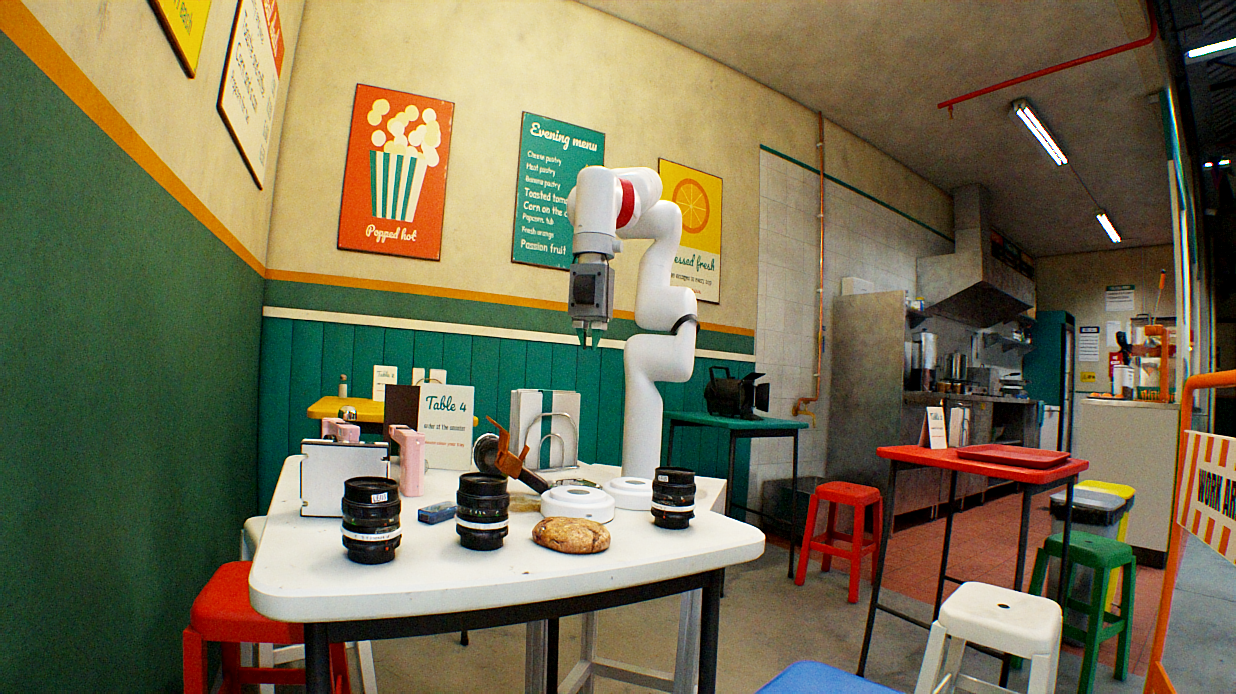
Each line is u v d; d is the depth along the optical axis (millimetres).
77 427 571
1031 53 2476
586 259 887
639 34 3071
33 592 432
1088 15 2002
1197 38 2492
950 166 4283
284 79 2017
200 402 1239
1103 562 1291
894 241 4369
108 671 612
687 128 3244
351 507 435
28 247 426
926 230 4672
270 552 425
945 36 2594
